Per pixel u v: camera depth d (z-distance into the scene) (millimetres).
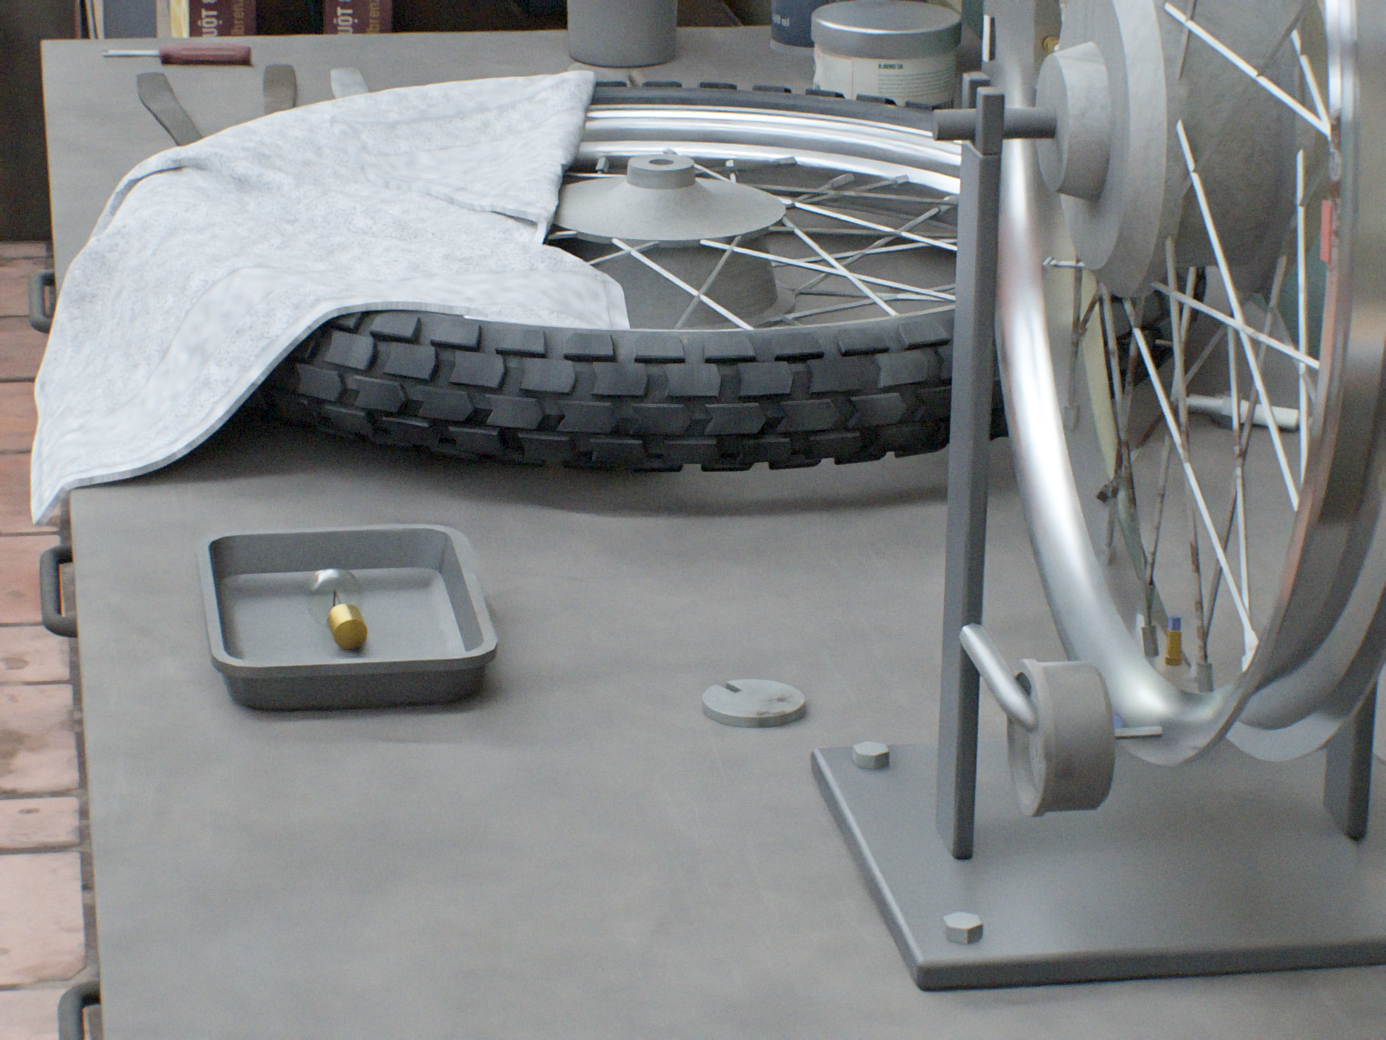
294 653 1733
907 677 1725
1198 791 1582
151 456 1947
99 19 3931
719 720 1674
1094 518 1599
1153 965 1449
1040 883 1499
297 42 2848
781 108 2359
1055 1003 1432
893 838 1536
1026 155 1659
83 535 1878
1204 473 1986
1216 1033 1412
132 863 1534
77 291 2089
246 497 1932
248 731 1658
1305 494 1272
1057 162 1443
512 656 1741
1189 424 2059
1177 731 1443
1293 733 1422
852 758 1609
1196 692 1457
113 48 2822
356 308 1934
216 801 1590
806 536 1891
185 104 2671
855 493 1950
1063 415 1629
